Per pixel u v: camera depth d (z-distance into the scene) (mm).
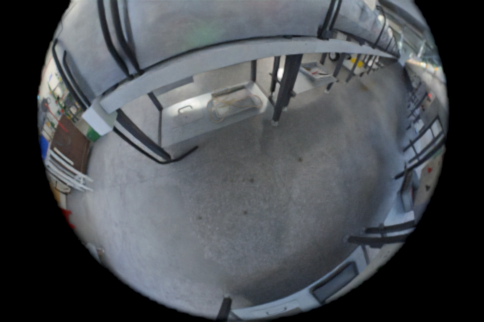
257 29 320
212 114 814
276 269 294
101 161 668
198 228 491
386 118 907
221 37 303
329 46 463
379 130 817
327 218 470
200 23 249
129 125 398
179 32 243
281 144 843
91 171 551
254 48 359
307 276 197
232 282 232
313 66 1113
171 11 192
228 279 250
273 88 1088
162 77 302
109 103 246
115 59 175
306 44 414
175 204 576
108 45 134
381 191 437
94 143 791
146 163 741
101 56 153
